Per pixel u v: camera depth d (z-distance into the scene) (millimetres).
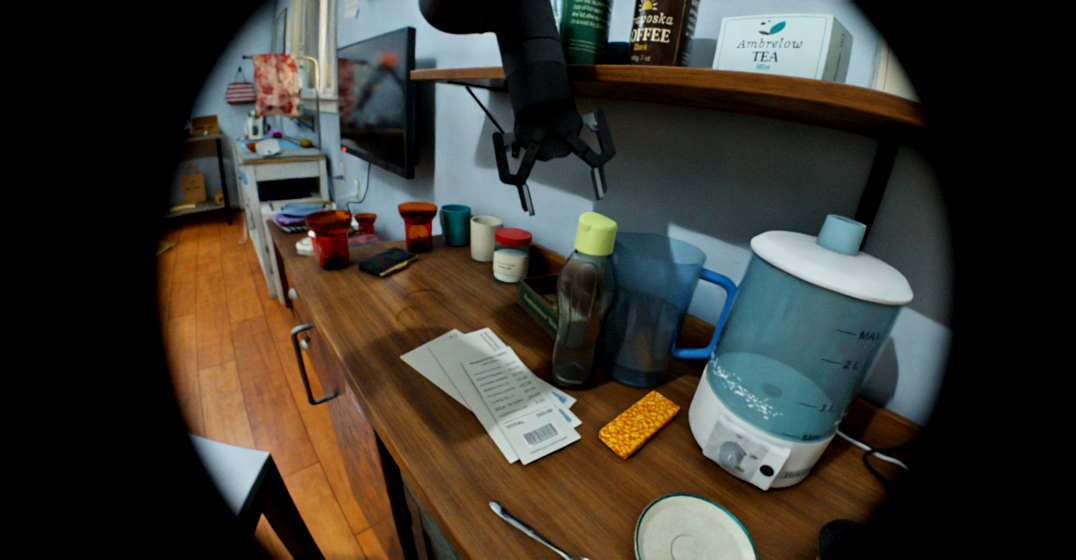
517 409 437
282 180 2253
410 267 775
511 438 396
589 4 436
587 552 291
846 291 271
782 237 353
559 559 283
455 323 598
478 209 1027
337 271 713
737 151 516
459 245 921
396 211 1456
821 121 377
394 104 1023
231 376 1430
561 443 397
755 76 295
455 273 775
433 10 346
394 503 563
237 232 2927
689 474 379
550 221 829
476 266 823
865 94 239
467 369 492
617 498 345
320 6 2000
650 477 371
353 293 643
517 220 913
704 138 546
